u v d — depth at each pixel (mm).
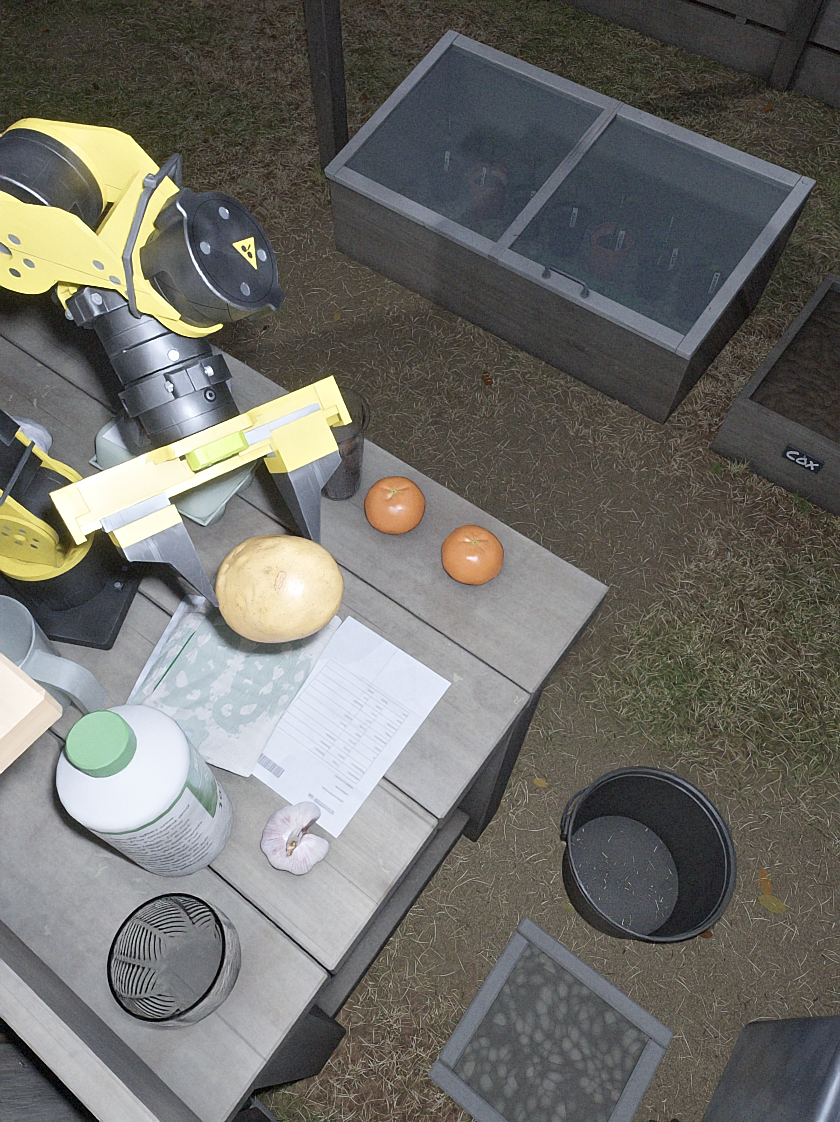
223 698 758
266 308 452
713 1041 1420
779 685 1758
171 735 568
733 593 1871
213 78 2860
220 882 696
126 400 478
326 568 489
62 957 666
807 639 1816
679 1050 1412
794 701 1729
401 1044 1405
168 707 752
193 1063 631
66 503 466
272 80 2876
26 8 3054
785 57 2808
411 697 784
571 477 2030
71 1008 603
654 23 3012
